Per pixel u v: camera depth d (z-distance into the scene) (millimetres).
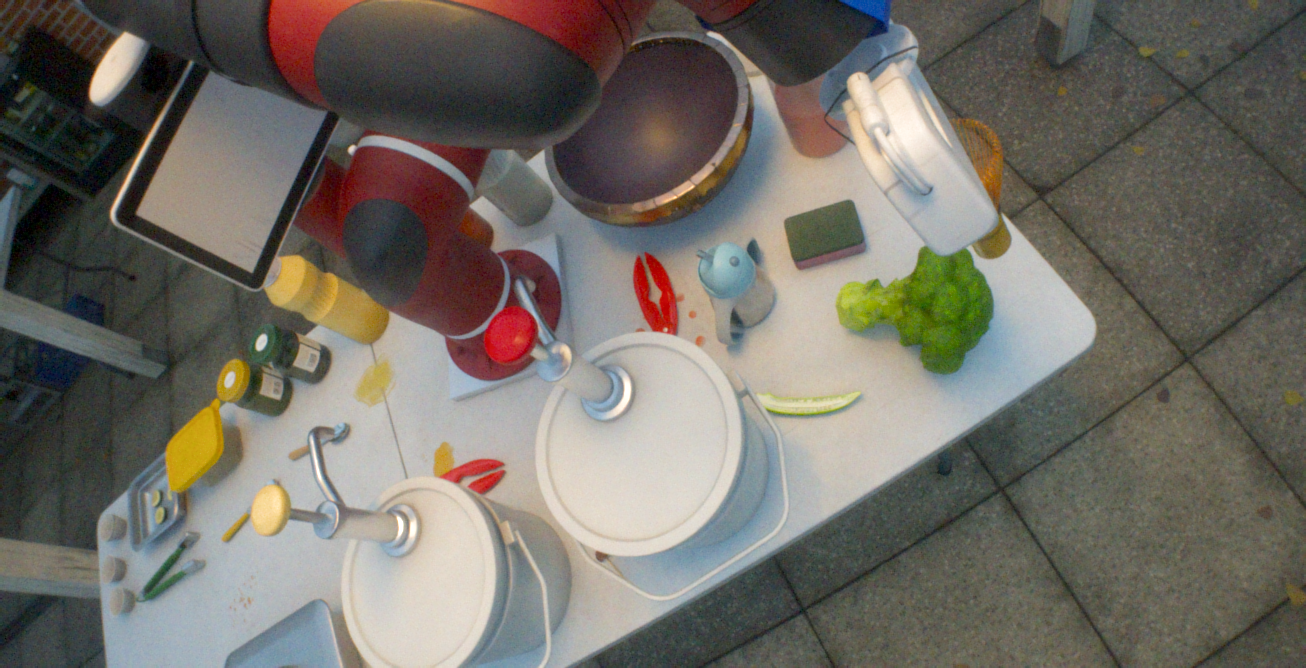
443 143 268
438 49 222
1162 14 1516
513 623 706
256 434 1159
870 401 770
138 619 1136
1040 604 1223
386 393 1063
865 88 295
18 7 3001
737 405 626
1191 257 1316
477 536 687
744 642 1422
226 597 1058
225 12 243
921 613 1304
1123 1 1570
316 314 1003
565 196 866
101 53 3461
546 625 694
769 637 1401
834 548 1416
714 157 796
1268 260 1245
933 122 325
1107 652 1145
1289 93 1325
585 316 963
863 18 295
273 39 243
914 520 1373
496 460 926
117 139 3450
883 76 317
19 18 3046
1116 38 1546
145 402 2628
